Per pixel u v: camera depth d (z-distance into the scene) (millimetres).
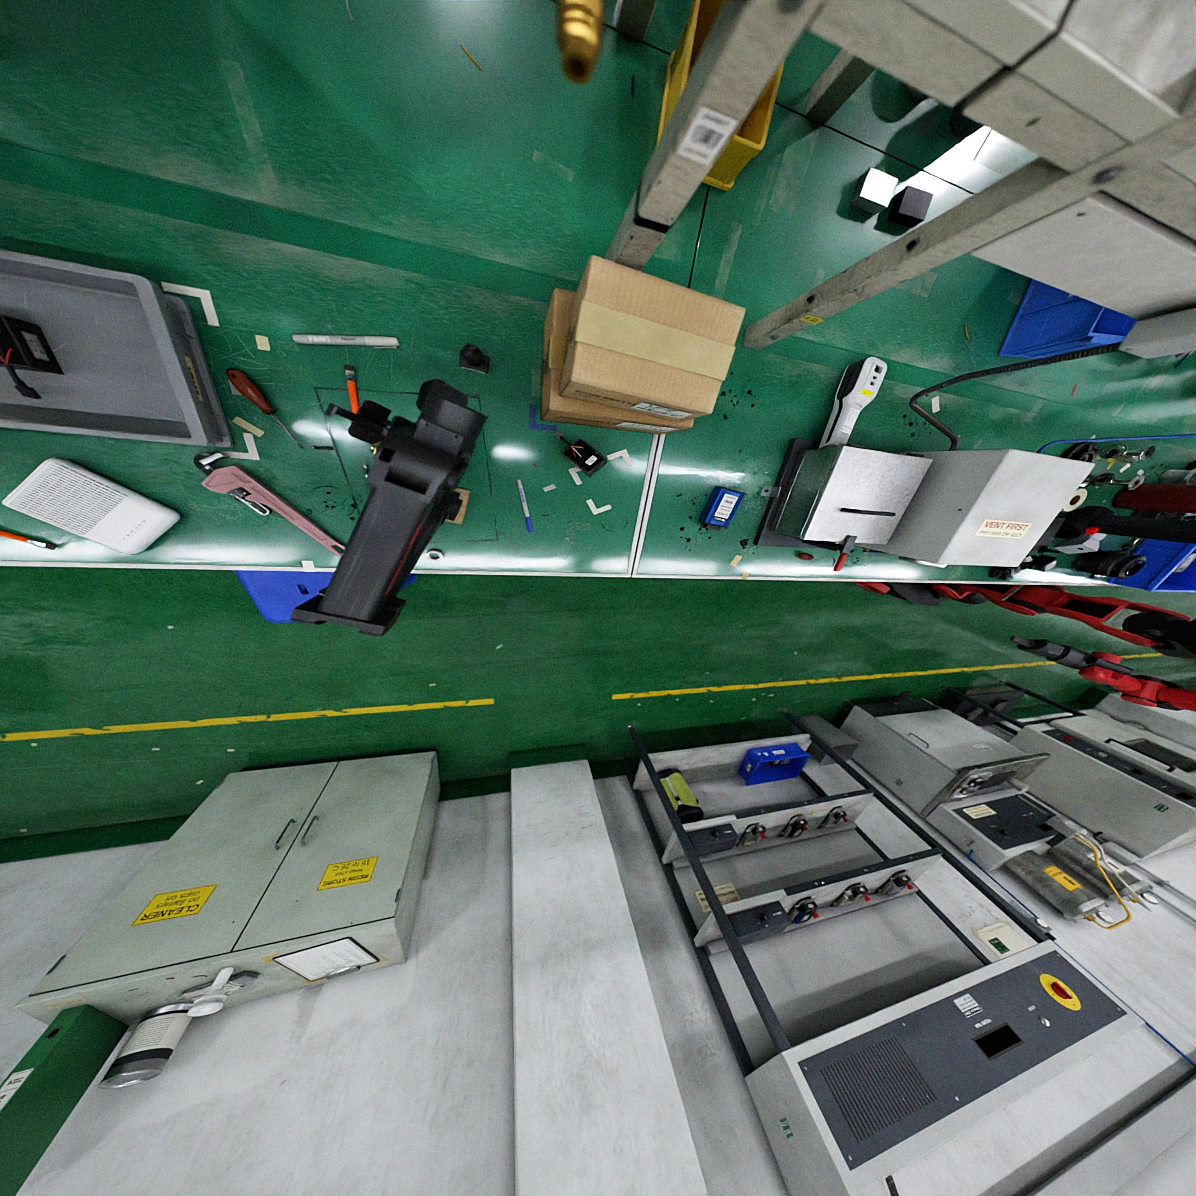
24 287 454
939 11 202
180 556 646
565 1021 1156
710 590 1962
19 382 471
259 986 1229
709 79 247
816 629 2338
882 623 2473
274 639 1526
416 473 351
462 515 716
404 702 1848
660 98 509
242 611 1439
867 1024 1117
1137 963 1645
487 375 621
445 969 1406
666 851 1798
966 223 355
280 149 454
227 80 421
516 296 578
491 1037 1249
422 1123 1075
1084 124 253
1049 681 3593
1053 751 2474
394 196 495
